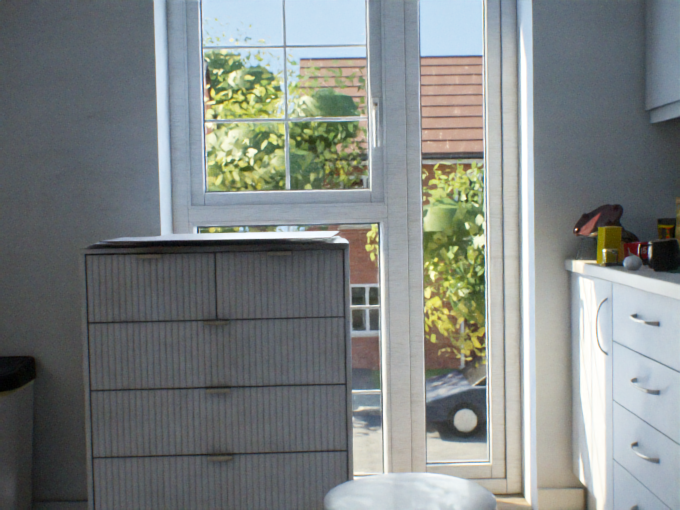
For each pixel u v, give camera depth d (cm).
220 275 270.7
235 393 272.5
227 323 268.9
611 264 273.3
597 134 316.5
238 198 339.3
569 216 317.7
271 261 270.9
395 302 341.1
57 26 310.8
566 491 321.0
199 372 272.0
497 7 337.6
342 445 274.4
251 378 272.5
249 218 338.4
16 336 315.8
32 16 310.5
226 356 271.9
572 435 320.7
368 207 339.1
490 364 344.3
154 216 314.7
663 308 231.2
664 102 297.7
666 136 317.0
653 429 240.1
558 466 322.1
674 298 219.0
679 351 221.3
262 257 270.8
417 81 338.3
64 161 313.1
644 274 244.8
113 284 269.9
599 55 315.1
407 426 343.5
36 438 317.7
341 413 273.9
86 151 313.1
